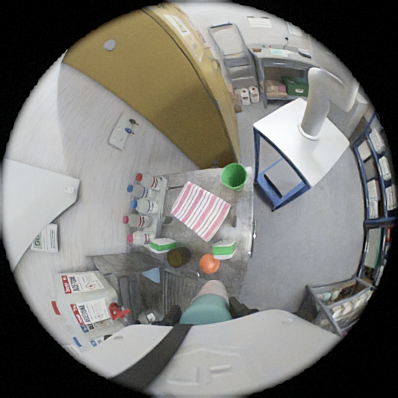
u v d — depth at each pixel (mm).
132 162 583
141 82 343
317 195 881
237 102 1313
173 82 369
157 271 522
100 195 428
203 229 452
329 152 267
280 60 441
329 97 98
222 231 435
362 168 415
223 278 394
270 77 981
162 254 536
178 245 506
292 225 981
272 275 962
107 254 440
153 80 345
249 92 1305
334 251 647
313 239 831
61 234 244
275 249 1017
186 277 424
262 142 1267
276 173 873
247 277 1078
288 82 760
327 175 827
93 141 359
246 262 372
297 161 342
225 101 725
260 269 1039
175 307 91
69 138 247
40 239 135
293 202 1014
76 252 295
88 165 359
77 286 182
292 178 801
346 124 381
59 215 244
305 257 834
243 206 417
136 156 604
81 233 333
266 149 1233
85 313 132
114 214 497
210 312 76
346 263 486
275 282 924
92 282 247
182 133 775
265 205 1153
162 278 512
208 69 392
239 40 483
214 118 605
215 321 70
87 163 353
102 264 321
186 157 1107
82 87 190
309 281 727
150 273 539
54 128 162
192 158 1149
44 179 164
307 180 317
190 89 413
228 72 1082
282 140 378
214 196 455
